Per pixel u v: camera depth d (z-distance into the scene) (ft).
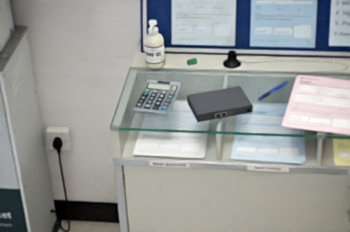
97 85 9.593
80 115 9.871
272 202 7.902
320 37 8.518
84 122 9.923
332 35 8.494
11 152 9.009
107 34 9.186
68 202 10.639
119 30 9.138
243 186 7.836
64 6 9.053
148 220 8.236
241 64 8.515
